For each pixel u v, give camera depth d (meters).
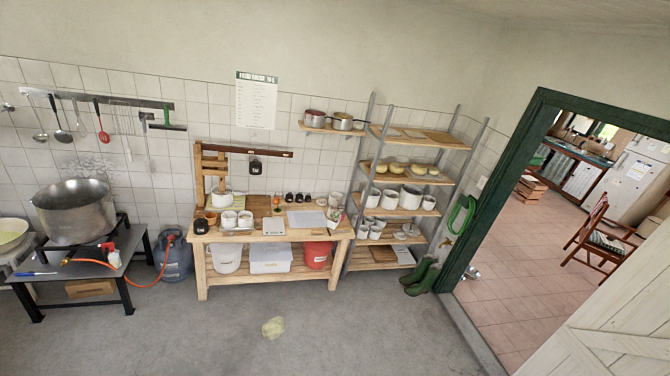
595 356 1.497
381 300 2.696
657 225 4.633
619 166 4.851
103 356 1.886
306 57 2.014
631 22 1.390
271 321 2.313
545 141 6.193
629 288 1.387
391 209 2.556
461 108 2.530
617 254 3.349
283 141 2.313
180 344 2.037
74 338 1.948
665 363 1.246
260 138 2.255
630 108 1.449
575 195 5.561
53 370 1.772
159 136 2.073
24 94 1.755
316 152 2.435
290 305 2.474
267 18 1.836
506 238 4.043
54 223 1.776
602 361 1.473
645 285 1.330
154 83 1.886
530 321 2.798
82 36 1.675
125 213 2.258
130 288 2.344
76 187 2.051
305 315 2.415
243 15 1.798
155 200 2.338
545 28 1.881
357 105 2.291
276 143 2.308
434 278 2.747
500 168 2.193
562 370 1.662
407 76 2.258
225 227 2.071
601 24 1.546
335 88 2.179
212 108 2.052
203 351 2.024
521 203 5.163
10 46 1.627
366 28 2.001
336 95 2.210
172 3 1.687
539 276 3.432
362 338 2.326
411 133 2.322
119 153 2.075
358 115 2.339
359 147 2.467
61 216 1.759
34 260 1.920
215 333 2.149
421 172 2.456
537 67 1.938
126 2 1.638
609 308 1.461
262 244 2.559
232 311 2.329
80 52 1.713
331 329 2.346
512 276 3.342
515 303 2.973
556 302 3.095
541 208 5.130
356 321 2.453
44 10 1.578
